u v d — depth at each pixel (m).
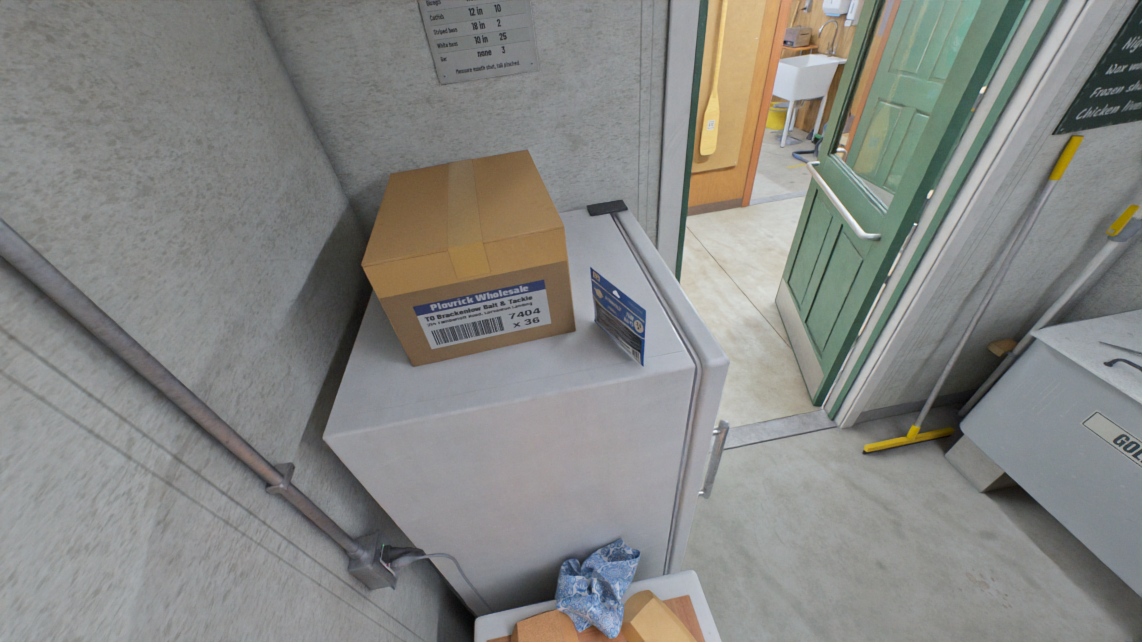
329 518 0.654
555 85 0.916
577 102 0.946
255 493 0.540
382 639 0.788
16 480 0.311
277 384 0.622
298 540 0.605
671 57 0.906
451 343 0.661
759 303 2.926
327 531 0.655
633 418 0.678
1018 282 1.614
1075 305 1.772
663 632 0.826
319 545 0.651
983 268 1.529
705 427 0.731
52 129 0.380
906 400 2.065
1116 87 1.133
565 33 0.858
